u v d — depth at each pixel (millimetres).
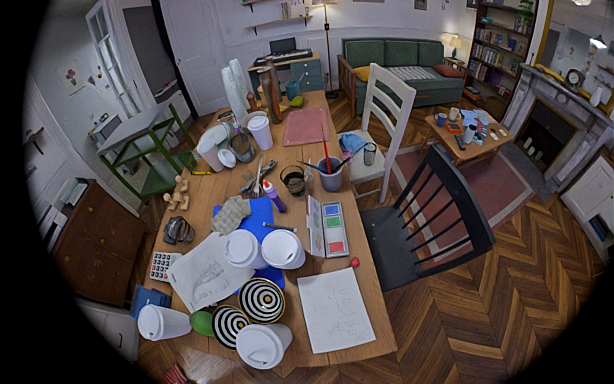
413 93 682
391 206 775
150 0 1140
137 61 1167
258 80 2459
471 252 285
